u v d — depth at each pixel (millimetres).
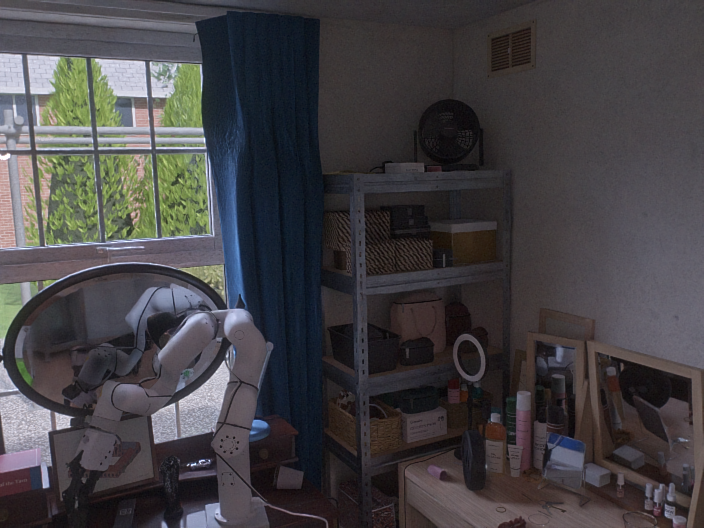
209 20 2194
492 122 2596
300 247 2368
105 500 1972
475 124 2485
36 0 1961
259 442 2134
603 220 2153
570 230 2284
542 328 2421
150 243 2412
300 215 2351
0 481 1793
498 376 2704
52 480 2019
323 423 2600
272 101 2297
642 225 2021
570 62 2217
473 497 2074
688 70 1842
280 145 2322
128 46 2302
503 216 2506
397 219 2501
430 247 2388
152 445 2066
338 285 2369
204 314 1891
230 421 1771
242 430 1781
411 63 2689
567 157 2266
